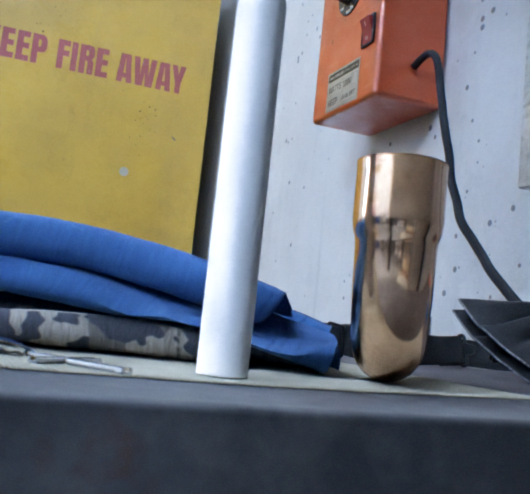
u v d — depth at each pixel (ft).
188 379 0.528
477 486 0.479
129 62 4.867
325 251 3.398
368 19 2.614
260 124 0.593
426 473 0.465
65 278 0.694
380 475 0.453
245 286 0.579
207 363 0.572
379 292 0.606
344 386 0.612
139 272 0.705
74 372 0.494
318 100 2.988
